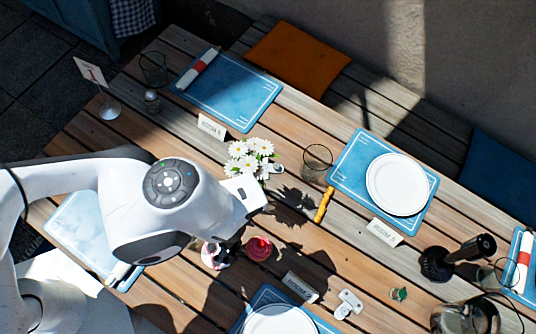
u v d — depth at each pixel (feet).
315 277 2.912
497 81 4.201
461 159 4.650
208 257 2.876
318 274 2.924
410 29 4.378
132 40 6.941
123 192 1.574
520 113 4.337
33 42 6.757
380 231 3.051
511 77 4.043
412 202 3.215
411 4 4.099
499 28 3.685
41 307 2.250
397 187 3.274
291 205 3.161
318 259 2.977
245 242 2.989
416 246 3.089
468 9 3.735
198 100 3.525
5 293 1.912
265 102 3.579
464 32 3.977
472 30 3.897
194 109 3.496
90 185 1.659
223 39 6.696
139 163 1.683
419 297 2.898
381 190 3.247
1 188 1.244
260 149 2.440
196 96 3.543
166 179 1.433
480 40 3.931
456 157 4.656
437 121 4.881
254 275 2.877
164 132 3.363
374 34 4.760
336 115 3.606
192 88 3.581
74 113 6.129
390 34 4.612
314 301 2.895
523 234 3.152
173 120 3.426
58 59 6.615
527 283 2.994
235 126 3.434
